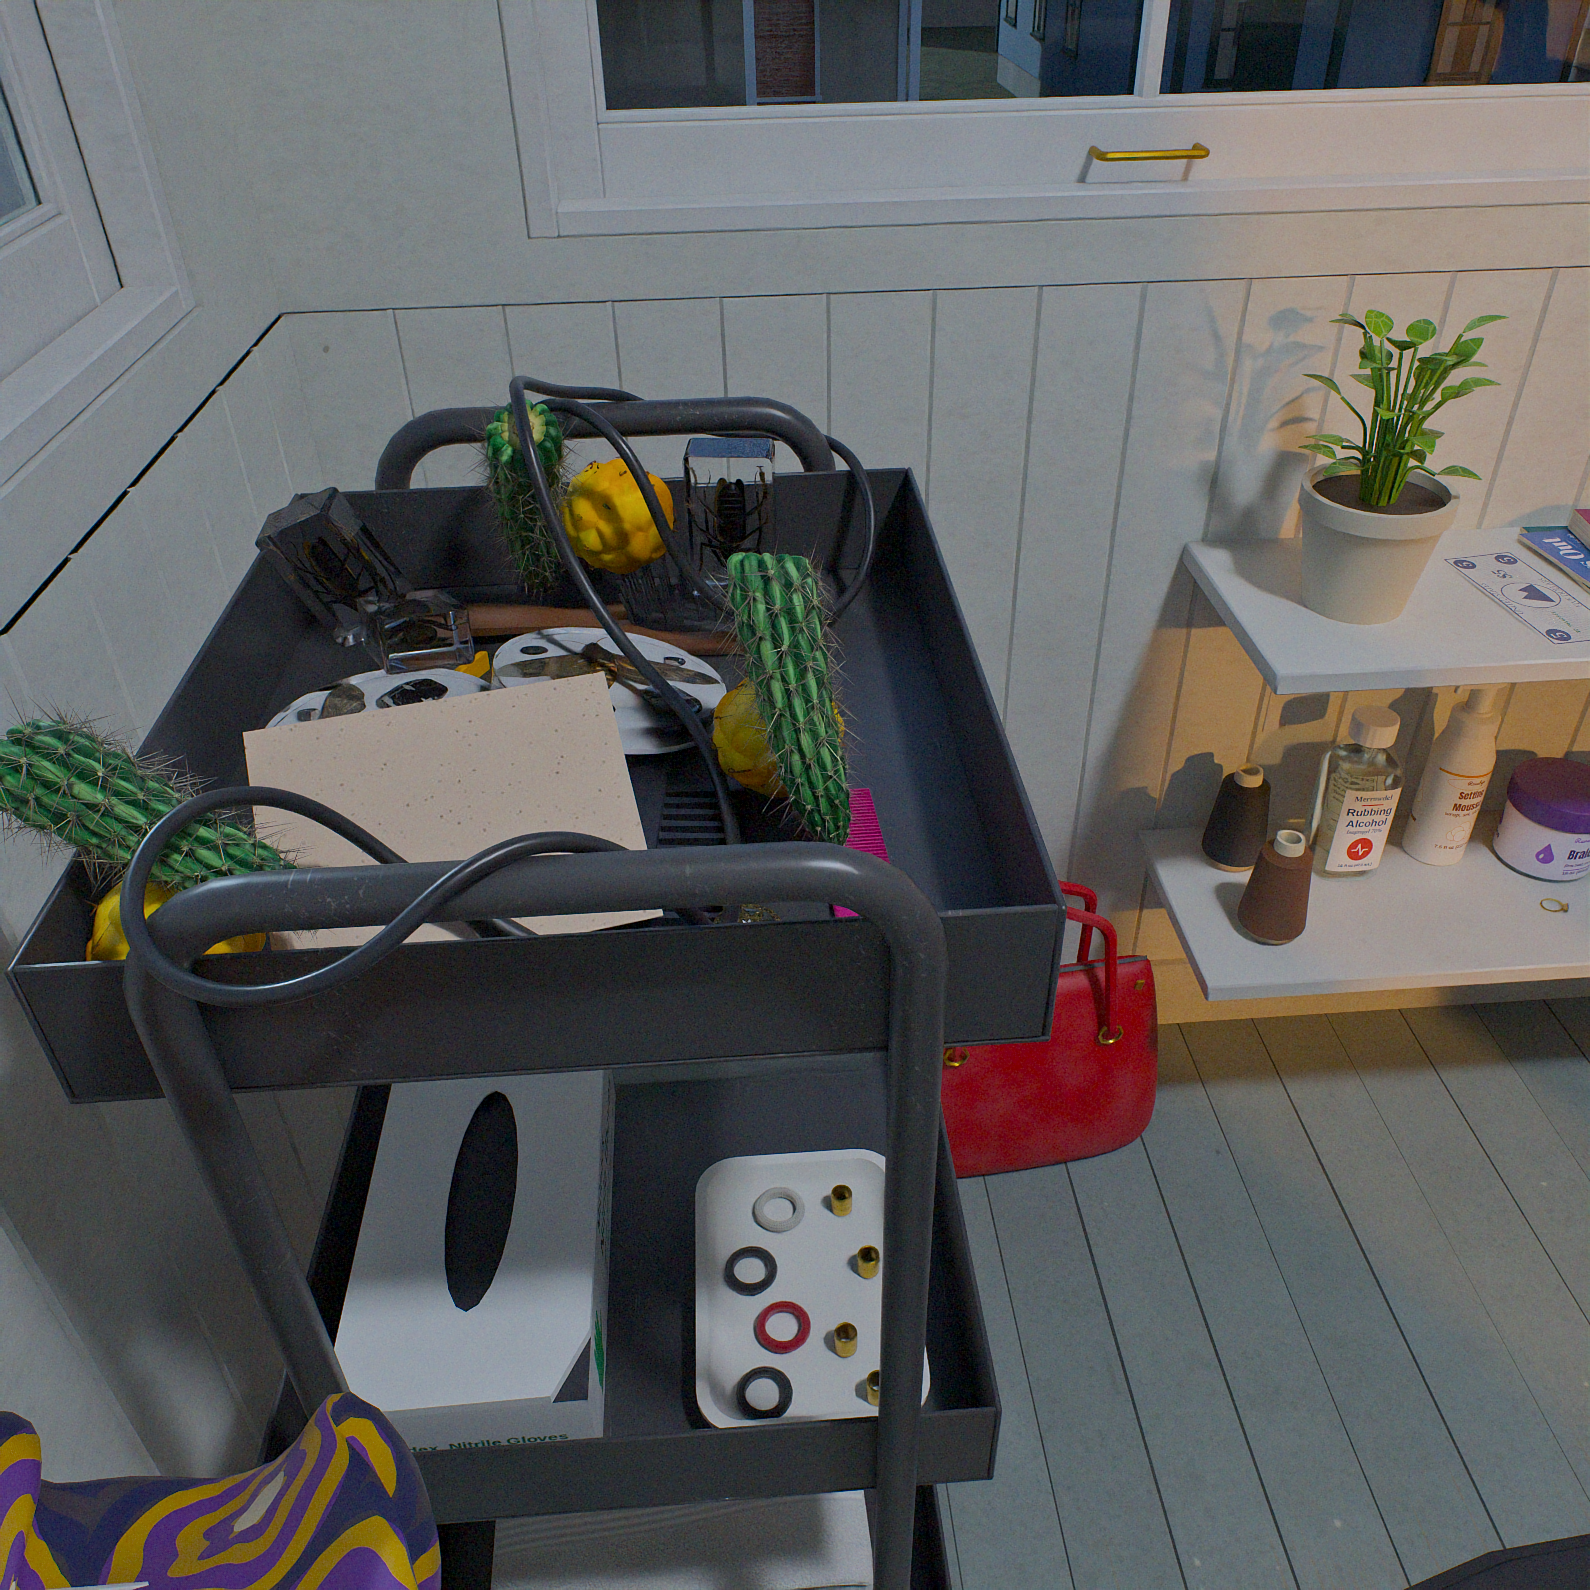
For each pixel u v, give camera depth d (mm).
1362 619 1025
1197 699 1249
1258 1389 1137
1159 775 1298
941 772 602
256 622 647
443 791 511
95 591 671
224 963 421
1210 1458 1089
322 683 675
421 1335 640
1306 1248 1250
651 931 427
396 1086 769
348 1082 456
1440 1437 1100
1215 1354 1164
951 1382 686
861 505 749
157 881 434
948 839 561
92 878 441
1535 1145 1344
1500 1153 1336
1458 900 1242
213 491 832
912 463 1092
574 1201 702
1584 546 1116
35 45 727
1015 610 1180
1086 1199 1299
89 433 682
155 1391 688
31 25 724
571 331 1011
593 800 519
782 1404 667
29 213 726
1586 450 1129
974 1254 1250
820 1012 452
